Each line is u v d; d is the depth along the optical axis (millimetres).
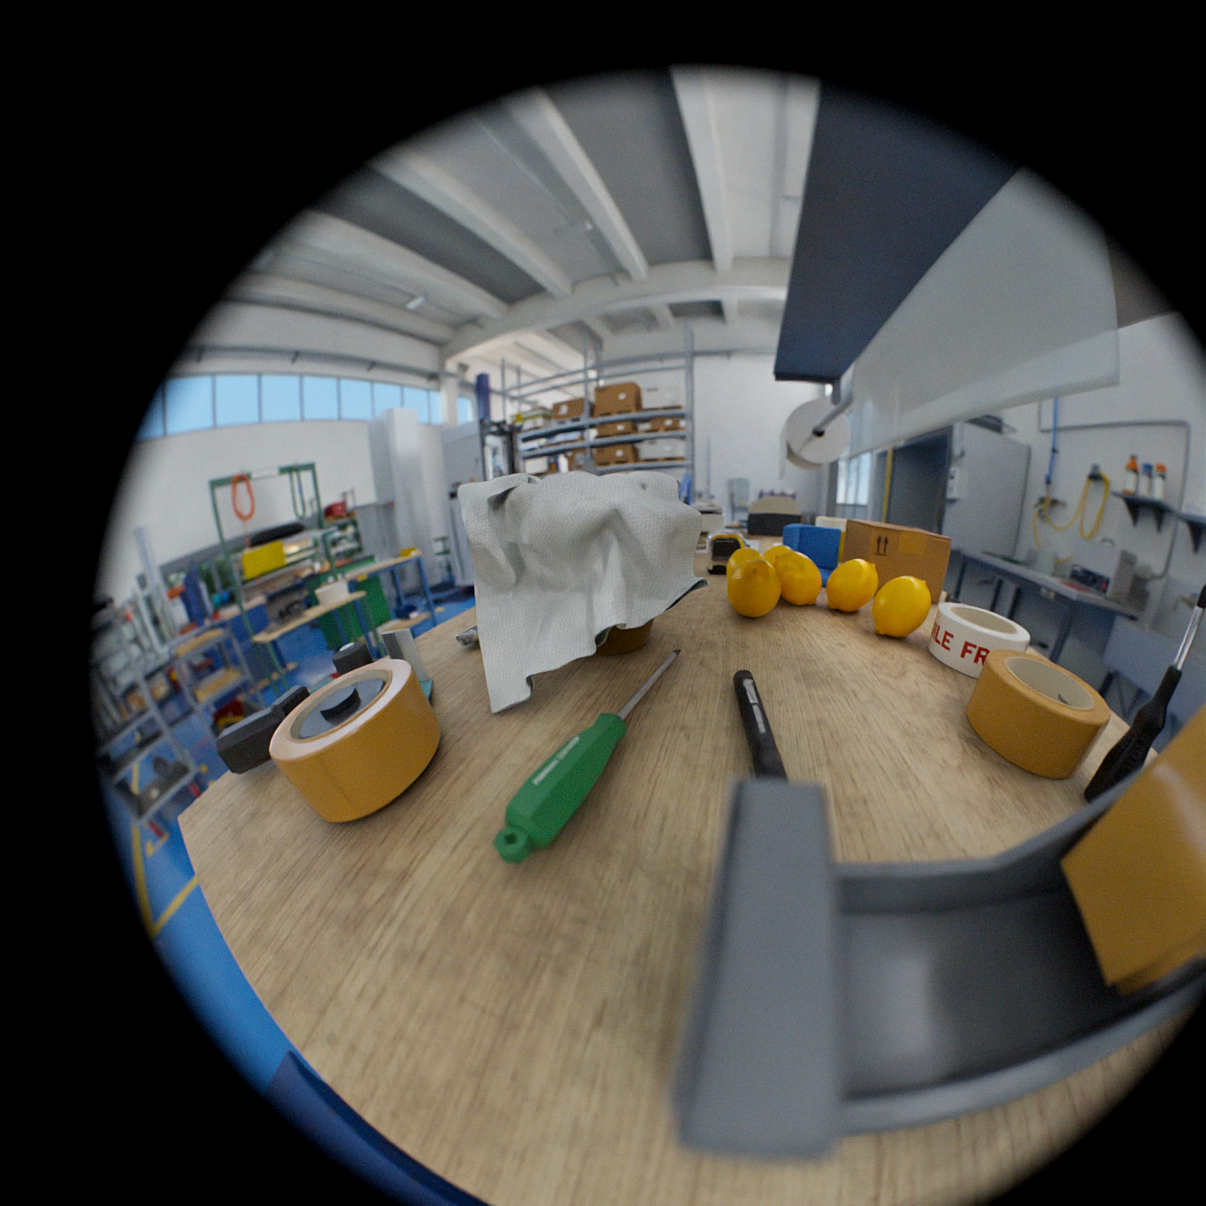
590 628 210
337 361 3361
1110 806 56
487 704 247
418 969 78
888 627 345
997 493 1805
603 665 304
